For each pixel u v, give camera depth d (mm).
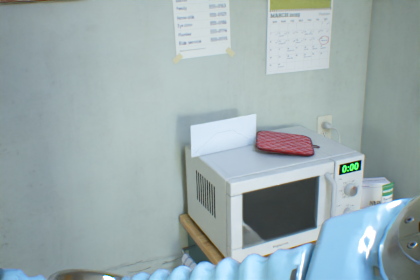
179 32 1488
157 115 1538
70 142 1441
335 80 1808
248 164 1372
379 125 1840
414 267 197
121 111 1482
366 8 1775
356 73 1843
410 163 1722
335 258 240
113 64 1430
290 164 1364
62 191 1474
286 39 1658
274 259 273
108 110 1464
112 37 1406
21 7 1281
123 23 1409
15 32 1292
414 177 1714
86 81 1410
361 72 1852
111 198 1551
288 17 1637
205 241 1482
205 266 309
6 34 1284
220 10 1526
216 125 1448
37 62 1337
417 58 1622
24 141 1383
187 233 1716
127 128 1506
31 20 1300
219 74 1591
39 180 1433
